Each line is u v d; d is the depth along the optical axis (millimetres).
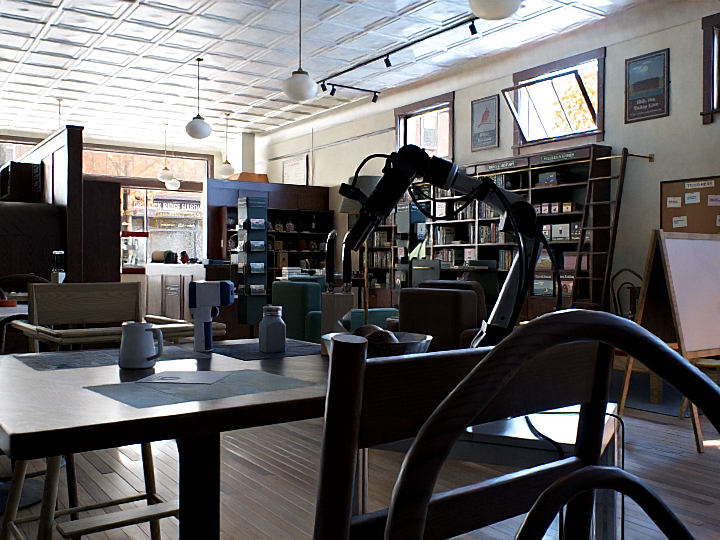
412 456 484
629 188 7641
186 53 9049
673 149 7218
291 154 13813
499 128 9233
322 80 10251
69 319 2075
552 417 1411
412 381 616
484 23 7845
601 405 796
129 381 1140
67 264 5756
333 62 9407
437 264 6813
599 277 7739
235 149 14698
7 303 2989
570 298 7915
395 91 10862
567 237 7988
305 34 8281
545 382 735
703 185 6942
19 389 1065
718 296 3929
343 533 583
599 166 7721
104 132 14570
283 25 7964
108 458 3414
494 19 4712
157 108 12251
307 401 1005
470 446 1289
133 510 1826
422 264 7001
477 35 8245
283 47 8772
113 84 10633
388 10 7451
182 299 7932
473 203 9237
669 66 7253
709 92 6881
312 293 5092
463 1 7196
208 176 16492
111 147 15172
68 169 5753
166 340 8544
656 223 7377
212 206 11486
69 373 1220
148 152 15620
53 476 1740
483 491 700
